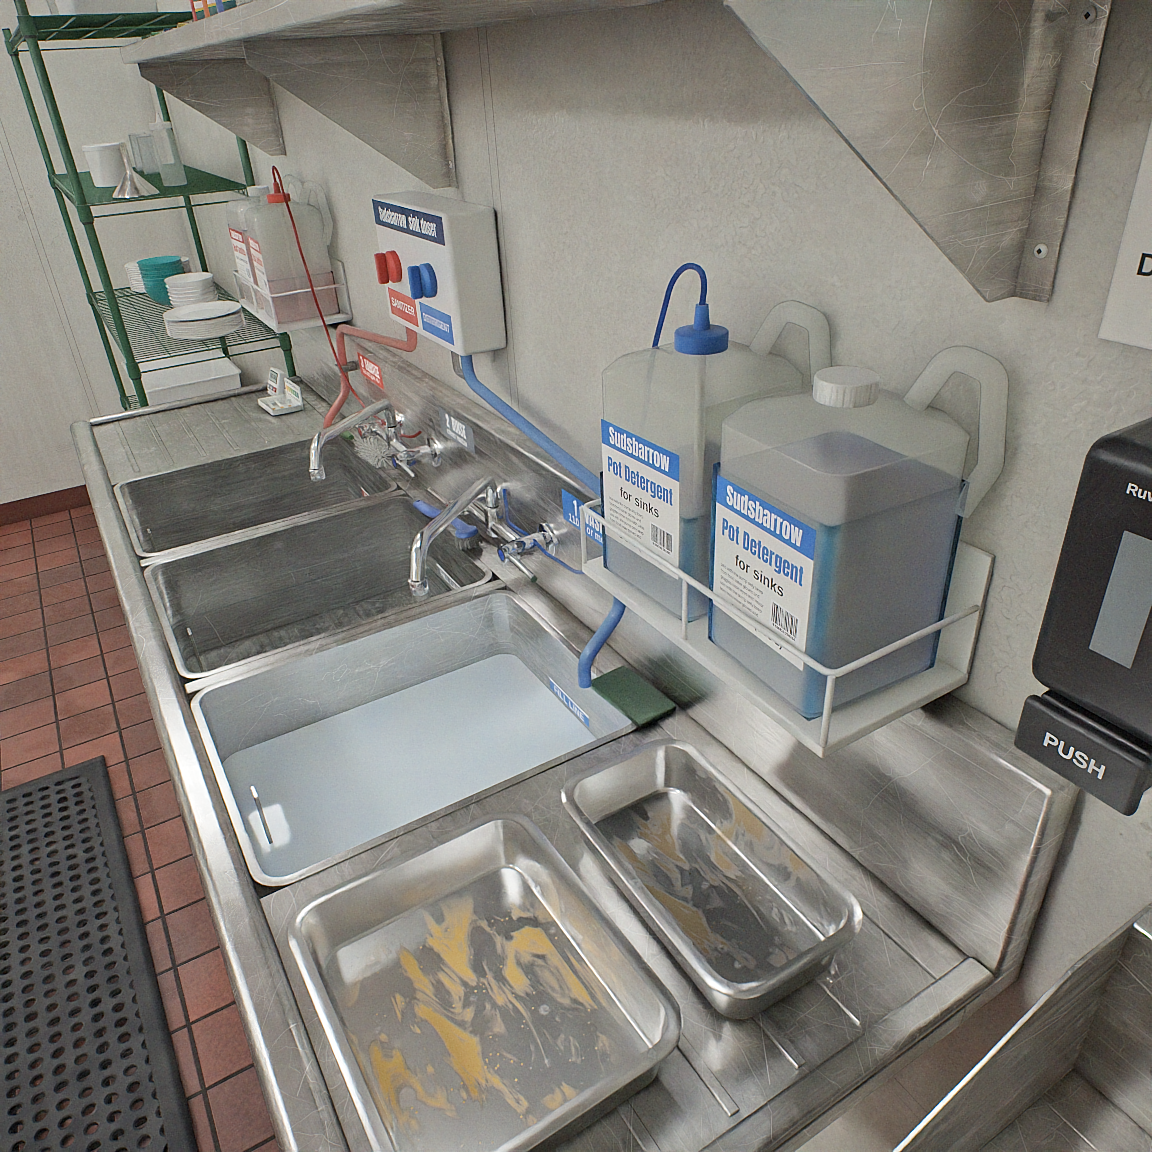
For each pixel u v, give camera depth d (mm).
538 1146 692
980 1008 829
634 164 988
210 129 2795
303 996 847
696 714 1154
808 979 825
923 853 854
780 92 778
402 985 848
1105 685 574
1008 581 729
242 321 2718
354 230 1885
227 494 2093
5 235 3494
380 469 1954
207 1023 1801
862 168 729
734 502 741
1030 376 657
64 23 2338
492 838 949
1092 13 540
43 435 3859
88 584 3421
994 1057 640
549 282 1233
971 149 559
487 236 1308
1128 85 542
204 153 2986
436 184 1392
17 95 3334
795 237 815
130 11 2316
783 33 454
